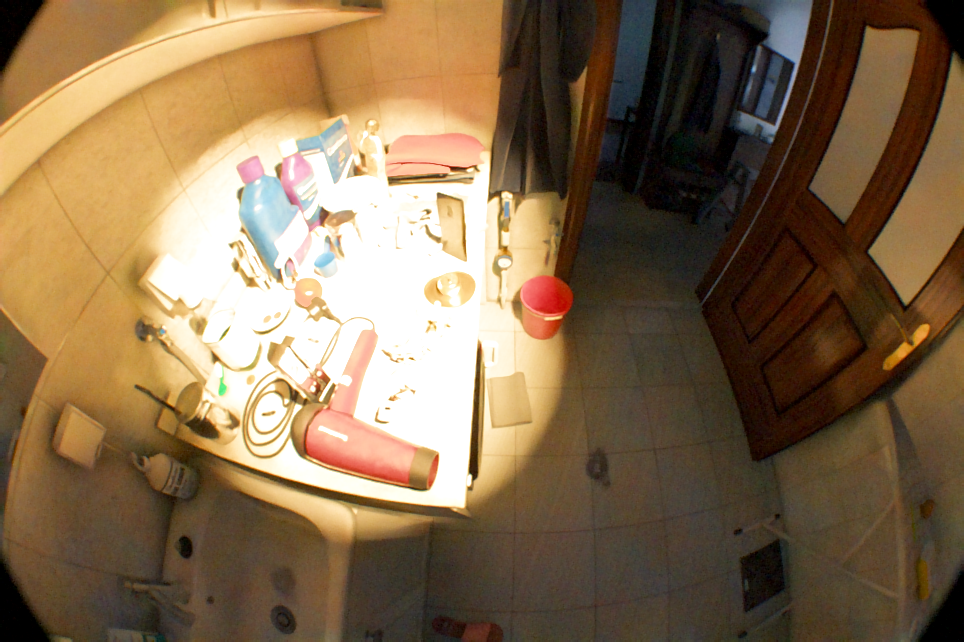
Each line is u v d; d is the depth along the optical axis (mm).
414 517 1074
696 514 994
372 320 562
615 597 827
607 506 1076
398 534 627
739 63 1435
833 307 704
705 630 638
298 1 291
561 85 801
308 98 788
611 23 652
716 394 1354
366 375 495
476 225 713
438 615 818
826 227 708
